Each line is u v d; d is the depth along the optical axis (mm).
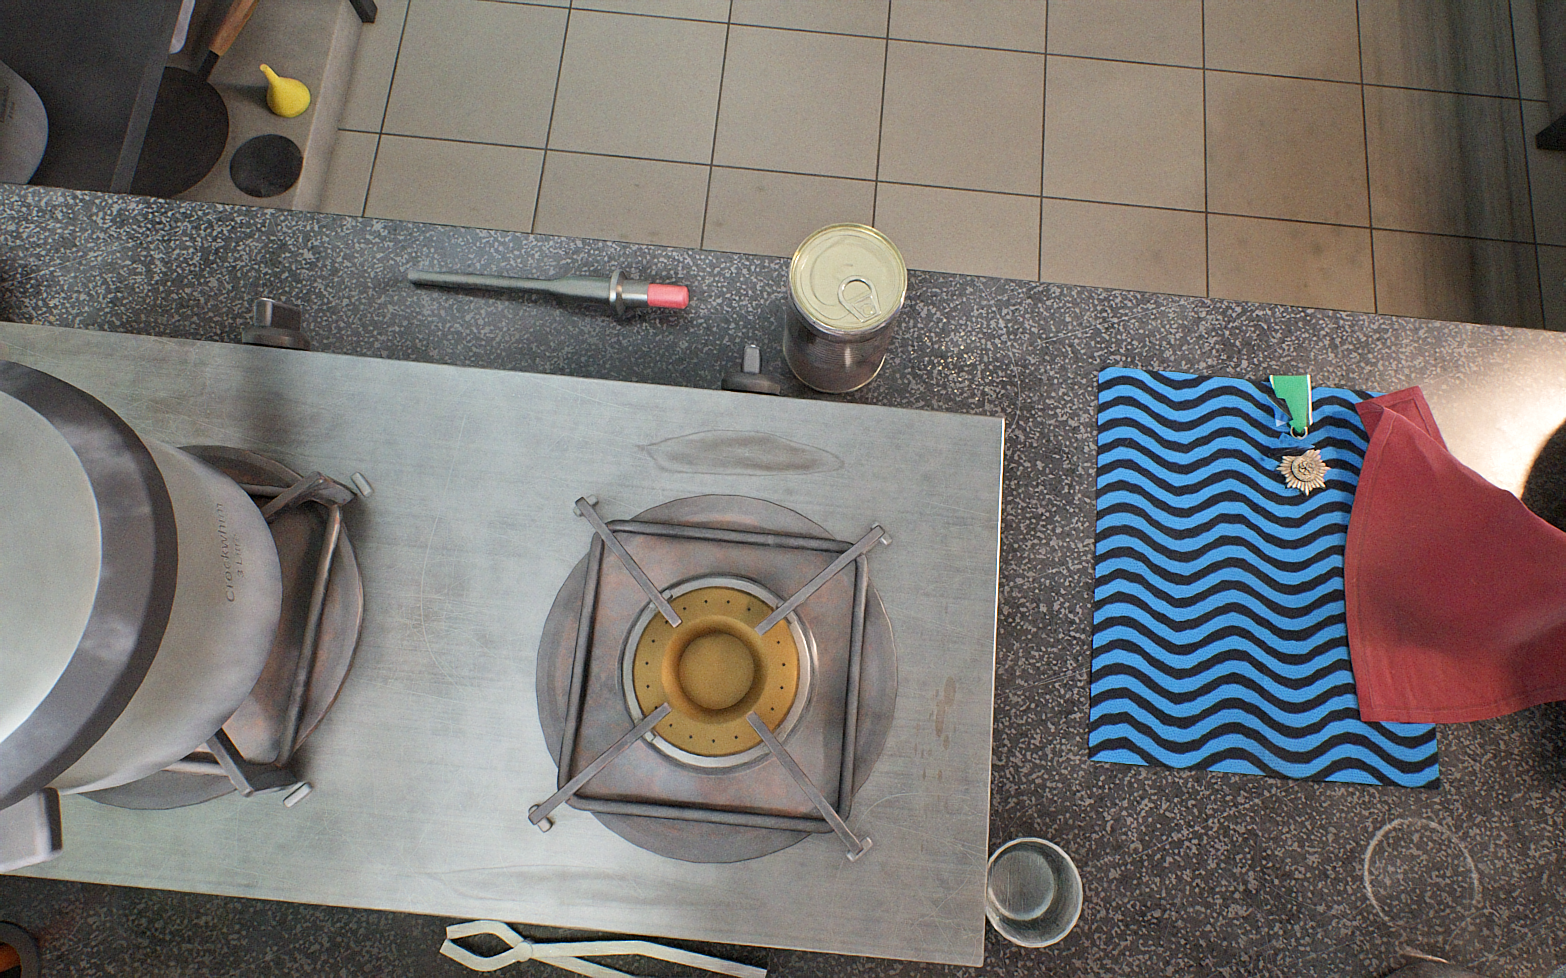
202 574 389
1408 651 602
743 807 489
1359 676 597
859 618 506
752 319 649
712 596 492
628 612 512
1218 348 651
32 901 553
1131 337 652
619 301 626
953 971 554
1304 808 580
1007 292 658
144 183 1470
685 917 477
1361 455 633
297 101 1501
